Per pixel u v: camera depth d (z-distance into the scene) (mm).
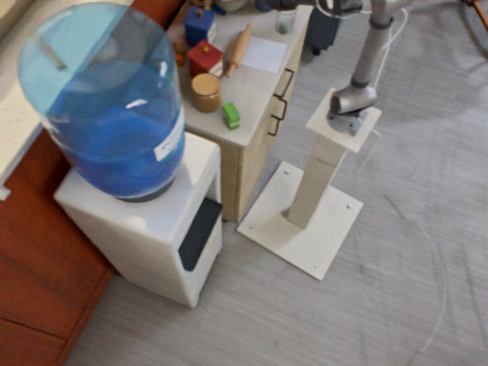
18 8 1179
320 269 2031
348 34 2634
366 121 1365
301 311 1964
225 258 2055
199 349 1890
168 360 1870
